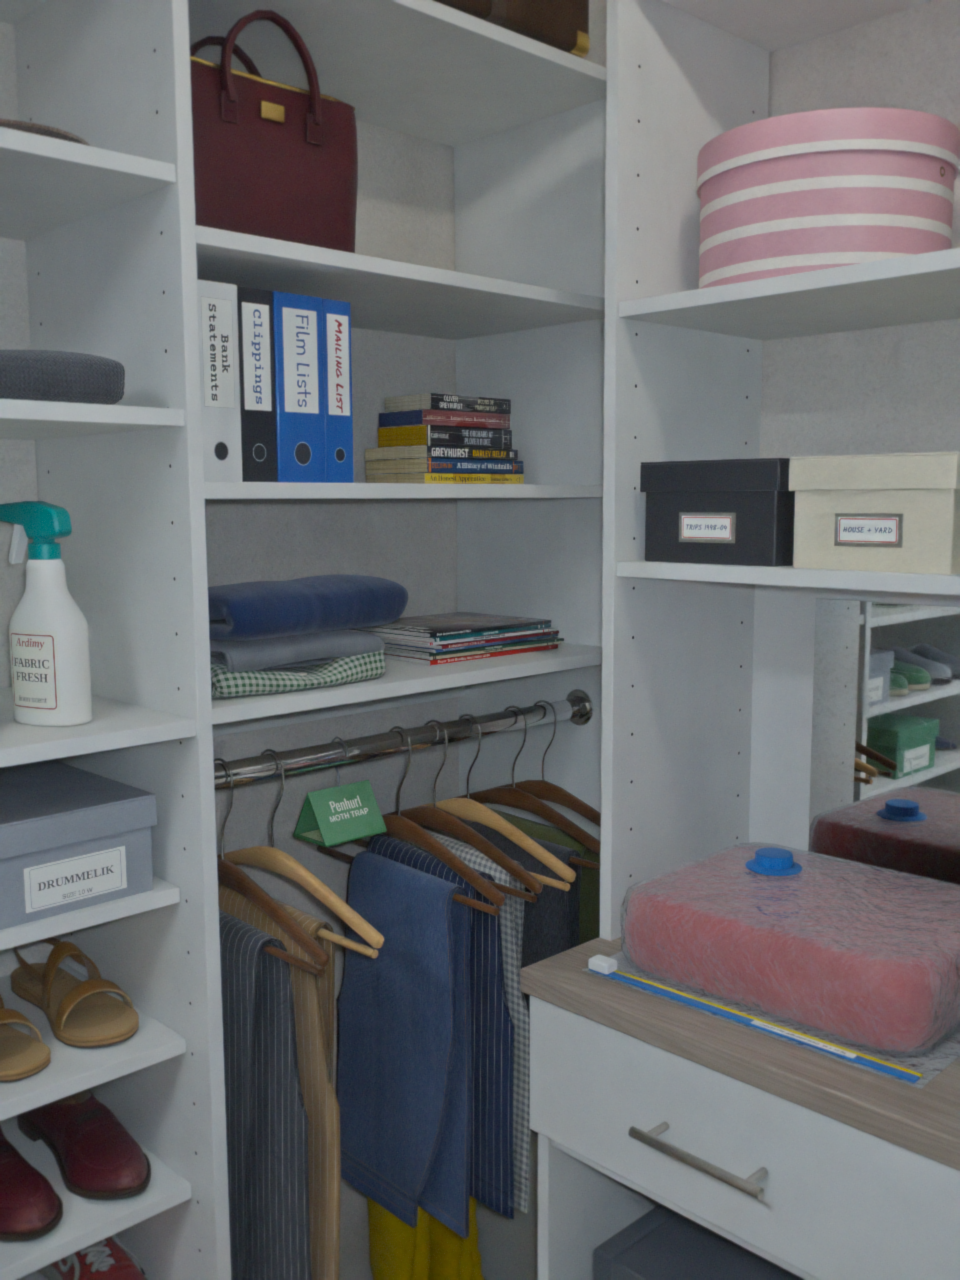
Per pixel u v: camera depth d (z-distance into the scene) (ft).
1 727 4.279
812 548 4.304
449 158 6.734
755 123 4.263
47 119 4.838
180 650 4.448
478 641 5.759
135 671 4.720
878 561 4.114
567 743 6.520
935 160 4.250
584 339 6.174
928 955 4.047
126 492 4.640
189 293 4.228
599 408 6.143
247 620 4.531
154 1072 4.916
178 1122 4.802
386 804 6.819
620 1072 4.491
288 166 4.819
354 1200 6.908
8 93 4.999
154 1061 4.599
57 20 4.700
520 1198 5.751
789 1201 3.988
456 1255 6.746
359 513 6.500
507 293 5.349
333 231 4.984
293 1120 4.794
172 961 4.715
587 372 6.179
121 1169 4.659
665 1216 5.073
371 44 5.214
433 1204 5.766
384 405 6.558
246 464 4.635
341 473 4.968
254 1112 5.002
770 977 4.264
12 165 3.947
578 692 6.412
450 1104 5.606
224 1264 4.699
